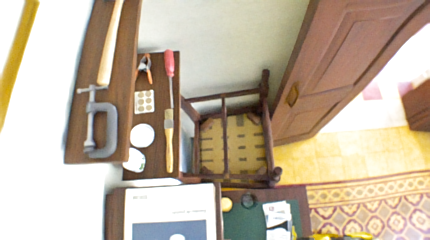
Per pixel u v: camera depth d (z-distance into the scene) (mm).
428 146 1897
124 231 572
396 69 2160
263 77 1014
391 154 1903
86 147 457
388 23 662
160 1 675
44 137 403
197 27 785
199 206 565
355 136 1977
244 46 890
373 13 614
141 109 771
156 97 787
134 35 539
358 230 1733
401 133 1954
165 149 726
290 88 954
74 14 503
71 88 497
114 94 491
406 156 1886
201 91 1210
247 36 839
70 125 475
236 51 916
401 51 2224
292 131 1630
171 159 707
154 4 684
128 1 577
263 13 740
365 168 1886
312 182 1880
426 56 2190
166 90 793
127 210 571
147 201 576
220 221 567
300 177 1899
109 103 472
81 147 458
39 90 394
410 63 2174
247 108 1347
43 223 371
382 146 1932
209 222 552
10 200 315
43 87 405
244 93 1139
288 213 1112
